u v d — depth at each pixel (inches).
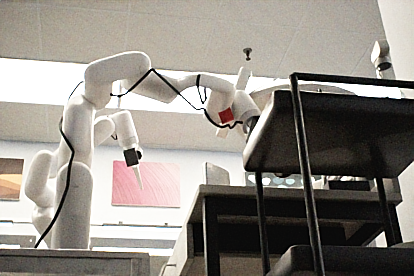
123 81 70.20
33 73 185.62
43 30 169.22
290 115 47.38
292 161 54.08
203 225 56.90
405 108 48.33
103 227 204.81
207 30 171.53
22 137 219.05
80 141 64.94
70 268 50.79
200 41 175.62
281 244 63.41
